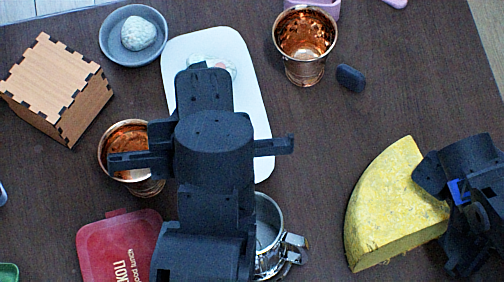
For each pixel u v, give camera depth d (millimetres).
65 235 1200
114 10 1337
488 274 1142
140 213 1154
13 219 1214
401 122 1234
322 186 1204
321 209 1192
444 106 1240
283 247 1103
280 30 1196
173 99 1256
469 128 1224
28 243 1199
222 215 656
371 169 1101
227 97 712
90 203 1216
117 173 1178
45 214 1214
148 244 1132
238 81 1265
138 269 1119
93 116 1248
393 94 1252
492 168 914
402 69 1267
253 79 1259
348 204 1146
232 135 654
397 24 1297
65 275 1178
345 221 1143
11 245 1199
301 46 1262
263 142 796
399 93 1252
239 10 1323
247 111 1246
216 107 712
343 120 1241
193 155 641
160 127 781
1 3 2246
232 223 660
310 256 1167
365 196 1087
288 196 1202
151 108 1268
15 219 1214
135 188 1161
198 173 648
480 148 936
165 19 1325
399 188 1089
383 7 1309
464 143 937
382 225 1072
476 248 1044
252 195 682
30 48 1204
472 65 1262
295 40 1250
